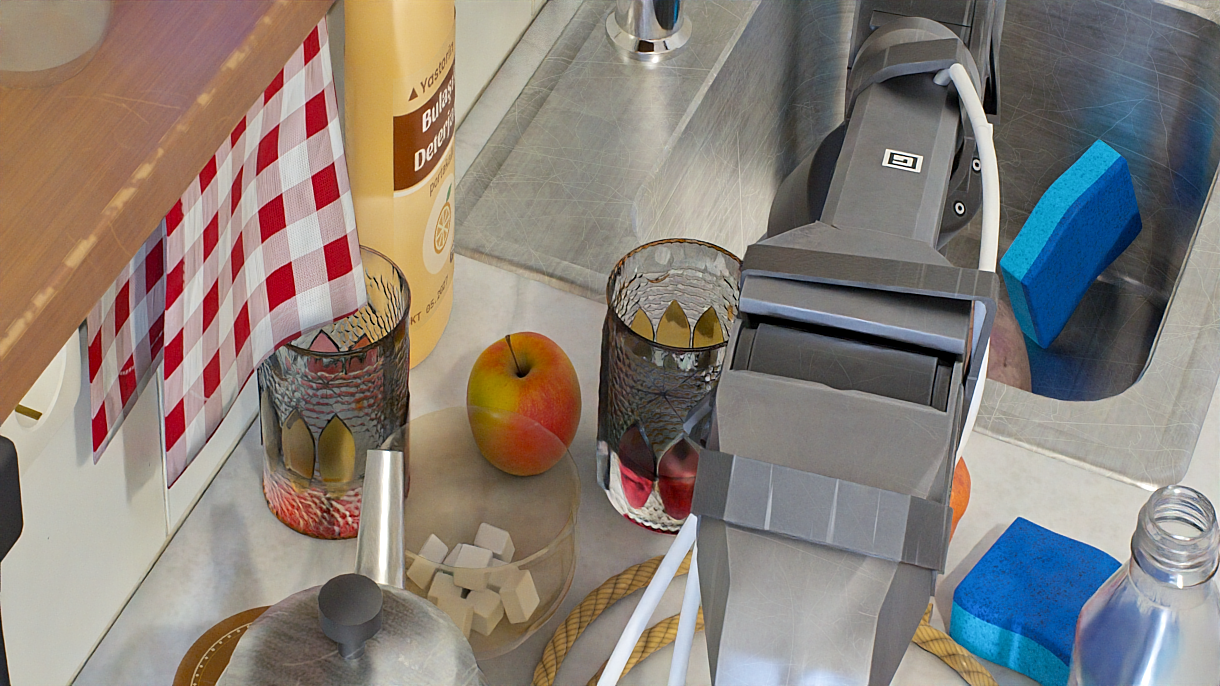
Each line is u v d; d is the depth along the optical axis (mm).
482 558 1445
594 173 1718
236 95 957
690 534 1051
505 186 1706
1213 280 1670
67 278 874
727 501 967
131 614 1450
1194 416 1582
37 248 878
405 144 1511
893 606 961
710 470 977
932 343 1010
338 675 1041
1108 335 1930
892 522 958
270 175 1346
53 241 881
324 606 1035
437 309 1590
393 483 1147
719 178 1840
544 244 1669
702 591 982
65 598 1387
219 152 1278
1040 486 1544
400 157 1514
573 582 1480
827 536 961
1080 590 1447
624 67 1795
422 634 1062
